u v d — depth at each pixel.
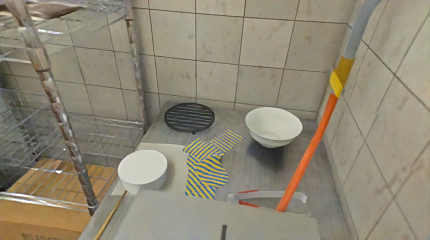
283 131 0.832
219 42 0.844
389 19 0.523
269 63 0.854
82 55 0.964
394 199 0.437
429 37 0.405
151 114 1.064
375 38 0.567
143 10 0.831
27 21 0.456
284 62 0.844
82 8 0.731
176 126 0.858
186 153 0.768
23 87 1.101
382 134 0.495
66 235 0.951
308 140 0.840
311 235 0.470
